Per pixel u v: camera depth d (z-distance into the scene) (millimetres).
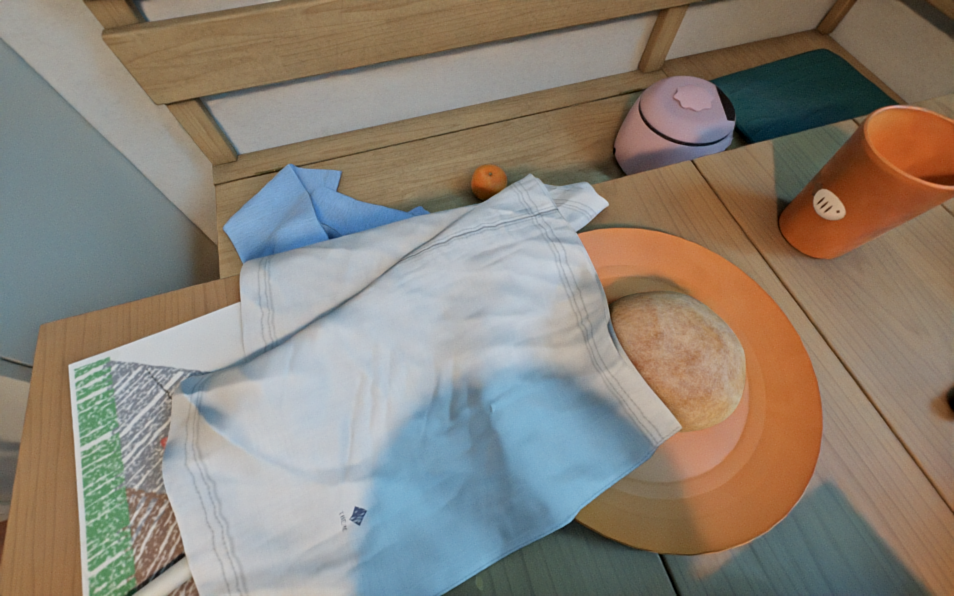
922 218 324
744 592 214
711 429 244
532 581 215
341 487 231
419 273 275
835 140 361
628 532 211
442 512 227
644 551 221
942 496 236
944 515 230
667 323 223
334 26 571
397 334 261
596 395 244
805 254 308
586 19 680
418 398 253
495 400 235
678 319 224
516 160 738
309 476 231
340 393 244
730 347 220
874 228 263
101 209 597
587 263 279
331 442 238
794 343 258
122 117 636
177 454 218
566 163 735
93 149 617
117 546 220
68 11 508
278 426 228
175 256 755
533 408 242
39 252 475
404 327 263
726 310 277
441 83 756
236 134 719
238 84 598
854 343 276
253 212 660
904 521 229
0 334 406
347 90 712
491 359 247
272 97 681
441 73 739
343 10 557
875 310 287
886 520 229
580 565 218
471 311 265
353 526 223
